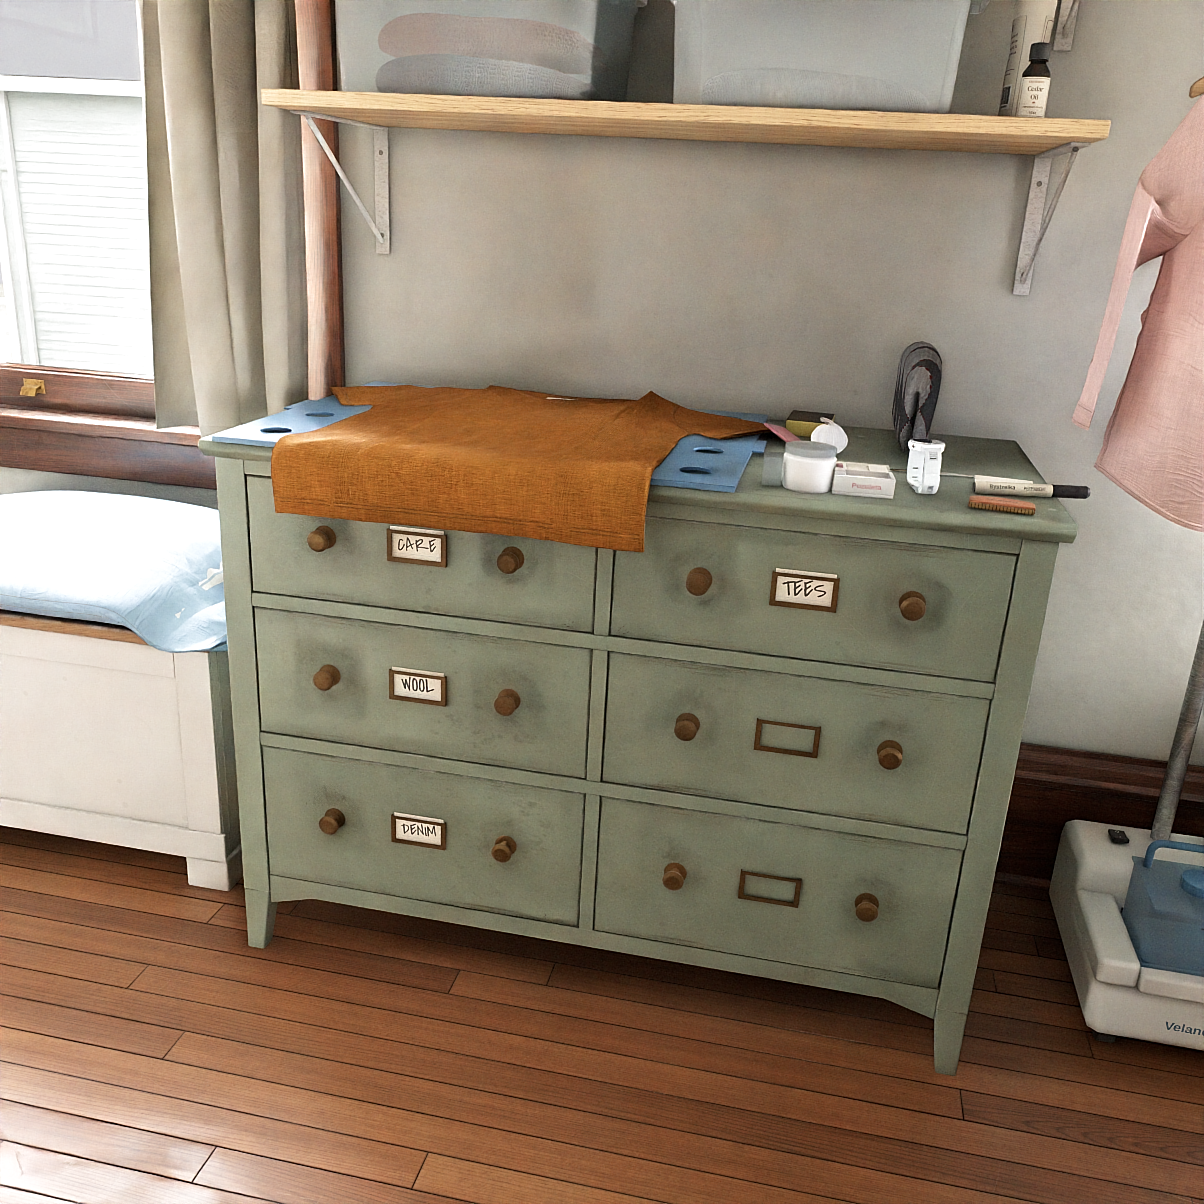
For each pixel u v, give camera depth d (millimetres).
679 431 1637
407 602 1495
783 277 1790
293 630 1545
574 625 1455
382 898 1664
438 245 1888
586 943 1614
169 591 1720
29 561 1739
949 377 1787
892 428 1831
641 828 1532
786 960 1552
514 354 1921
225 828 1847
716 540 1379
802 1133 1444
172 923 1787
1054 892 1861
